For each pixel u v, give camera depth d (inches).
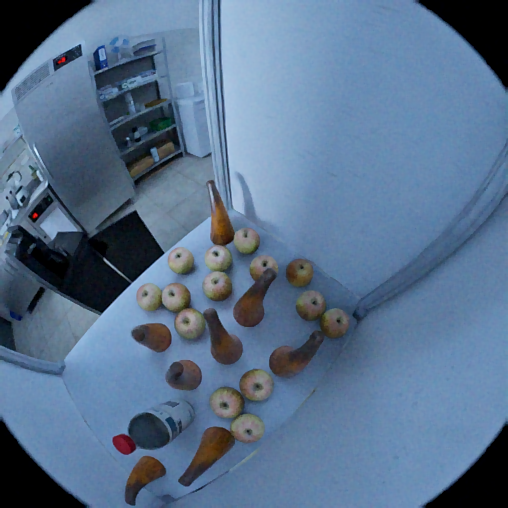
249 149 16.70
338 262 18.98
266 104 11.75
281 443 10.16
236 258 22.67
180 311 16.85
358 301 19.98
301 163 14.04
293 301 20.07
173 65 56.23
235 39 7.70
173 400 12.91
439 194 7.36
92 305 29.55
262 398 12.95
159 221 67.84
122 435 5.00
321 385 14.92
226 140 17.69
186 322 16.09
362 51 4.57
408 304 10.67
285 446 9.31
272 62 8.41
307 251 21.73
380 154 9.08
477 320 3.40
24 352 29.74
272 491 4.67
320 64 6.83
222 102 13.95
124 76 42.86
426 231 9.66
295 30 5.39
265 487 5.40
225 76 11.29
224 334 12.70
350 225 14.88
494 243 3.57
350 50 4.92
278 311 19.49
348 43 4.56
